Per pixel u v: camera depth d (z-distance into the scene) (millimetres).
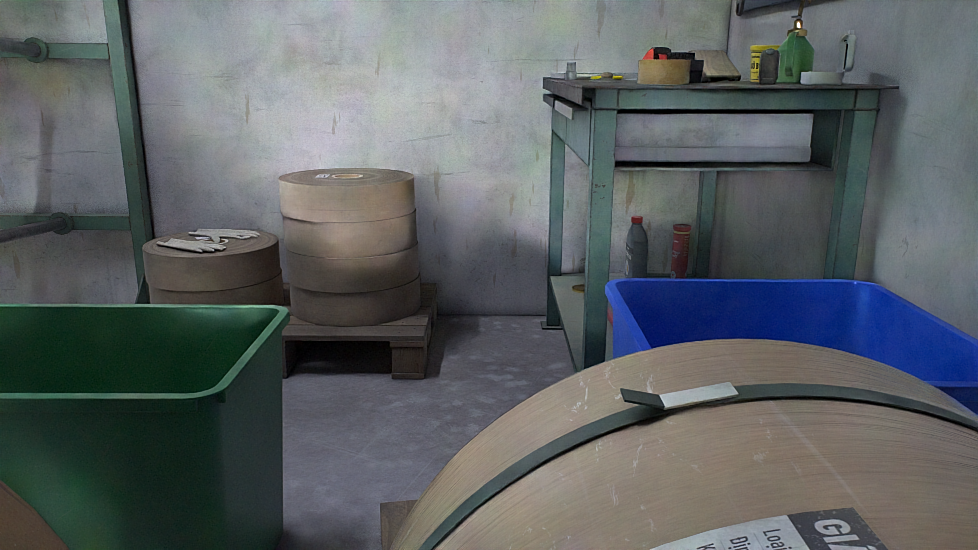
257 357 1217
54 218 2642
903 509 305
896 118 1515
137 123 2604
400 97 2621
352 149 2667
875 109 1505
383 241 2258
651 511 337
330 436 1899
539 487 399
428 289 2672
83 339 1441
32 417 1060
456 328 2685
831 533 290
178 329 1437
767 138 1583
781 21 2112
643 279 1442
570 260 2772
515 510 394
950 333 1174
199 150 2668
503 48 2579
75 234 2746
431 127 2648
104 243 2754
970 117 1286
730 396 407
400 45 2577
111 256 2767
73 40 2574
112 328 1437
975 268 1269
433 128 2648
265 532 1368
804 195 1947
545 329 2680
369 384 2210
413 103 2626
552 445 426
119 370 1455
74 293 2803
